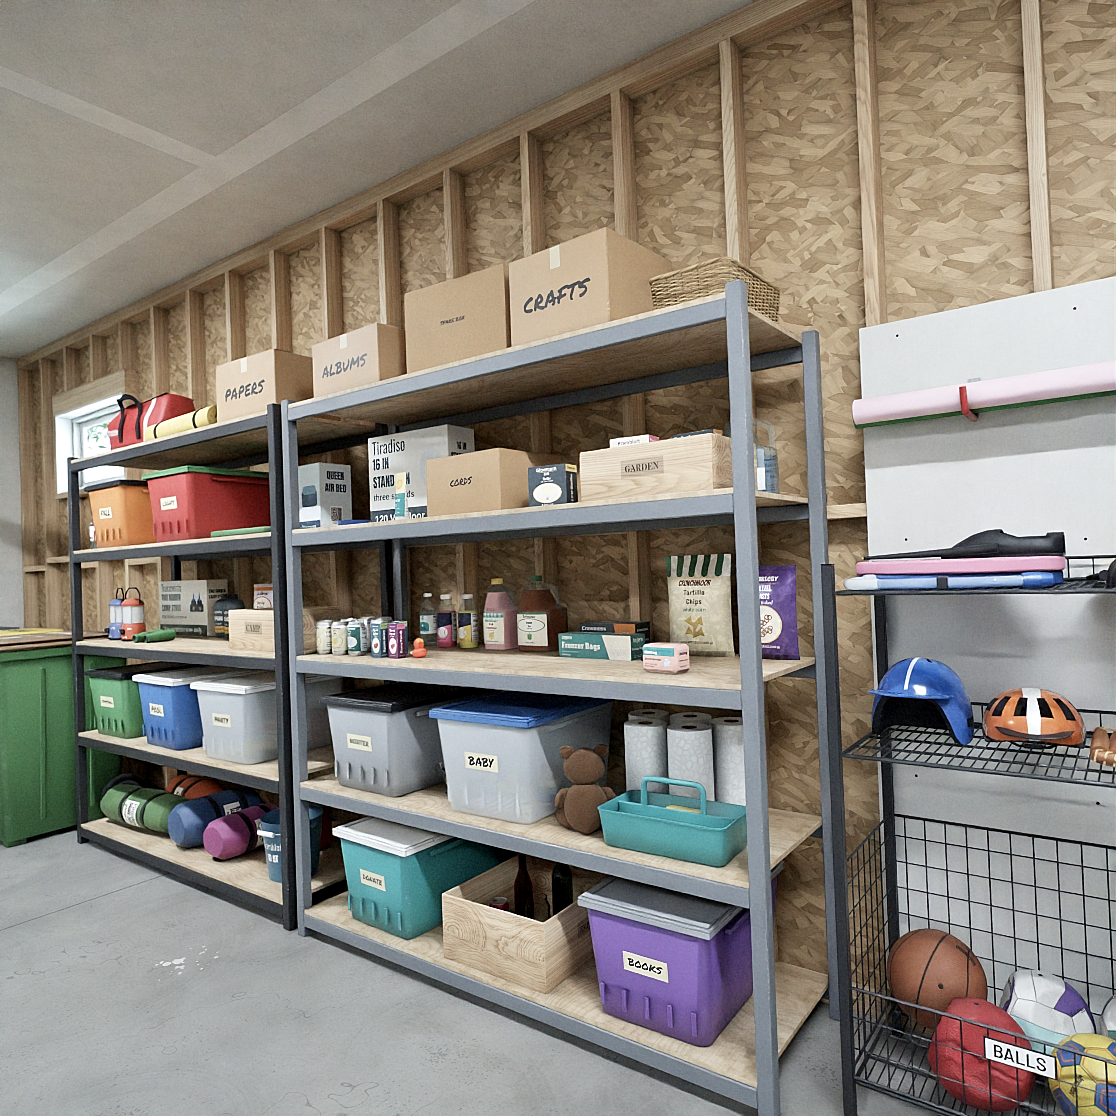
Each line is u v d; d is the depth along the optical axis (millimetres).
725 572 2353
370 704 2615
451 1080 2008
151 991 2499
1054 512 1932
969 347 2040
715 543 2585
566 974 2292
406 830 2710
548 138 2980
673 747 2187
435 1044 2163
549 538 2942
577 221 2904
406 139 3088
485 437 3188
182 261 4188
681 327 1901
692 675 1992
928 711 1998
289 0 2320
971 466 2040
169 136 3007
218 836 3312
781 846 2035
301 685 2862
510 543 3114
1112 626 1864
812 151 2381
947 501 2075
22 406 5854
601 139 2837
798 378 2414
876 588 1740
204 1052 2166
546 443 2950
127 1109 1943
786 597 2216
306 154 3171
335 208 3606
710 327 2062
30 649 3977
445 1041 2176
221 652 3147
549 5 2380
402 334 2723
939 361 2083
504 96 2830
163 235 3865
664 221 2687
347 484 3347
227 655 3118
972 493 2040
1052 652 1937
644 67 2625
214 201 3537
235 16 2378
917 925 2131
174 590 4137
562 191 2944
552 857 2150
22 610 5836
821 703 2223
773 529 2467
